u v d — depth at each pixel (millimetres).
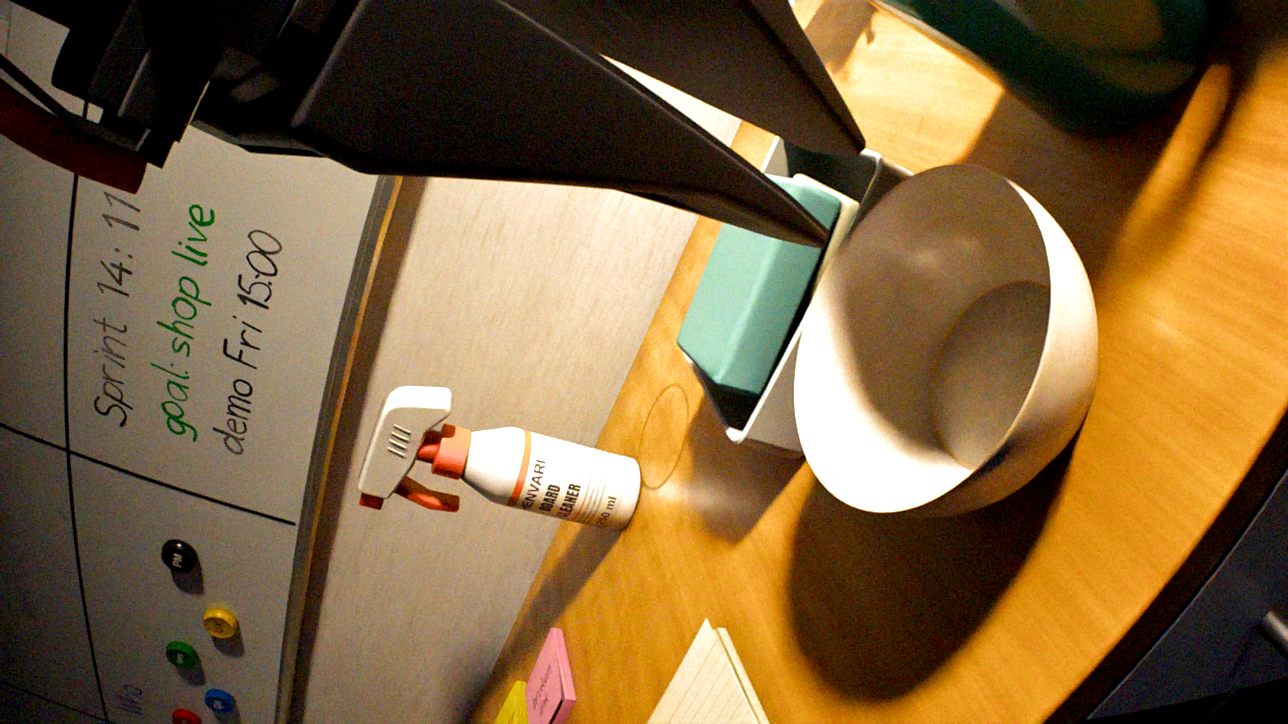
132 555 527
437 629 639
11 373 430
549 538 607
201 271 433
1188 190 138
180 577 546
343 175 425
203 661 600
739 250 278
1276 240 112
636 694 350
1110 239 161
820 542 250
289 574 563
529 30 62
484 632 651
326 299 460
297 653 621
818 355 217
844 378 217
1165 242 143
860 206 231
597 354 532
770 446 270
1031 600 155
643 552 402
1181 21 127
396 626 630
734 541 310
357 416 520
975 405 192
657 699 327
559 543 567
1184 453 125
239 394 479
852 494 178
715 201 86
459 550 597
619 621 403
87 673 588
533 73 63
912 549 204
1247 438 110
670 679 322
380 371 507
